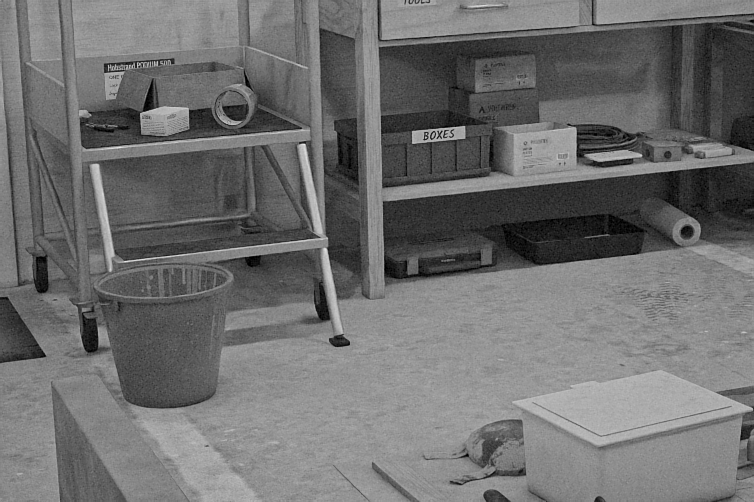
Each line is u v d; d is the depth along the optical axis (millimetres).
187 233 5022
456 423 3672
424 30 4502
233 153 5018
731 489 3222
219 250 4140
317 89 4324
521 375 3977
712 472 3187
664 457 3118
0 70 4709
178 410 3798
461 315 4470
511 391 3868
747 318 4380
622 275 4818
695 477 3169
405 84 5164
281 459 3490
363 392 3887
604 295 4622
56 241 4887
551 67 5327
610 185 5495
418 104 5194
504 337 4271
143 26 4840
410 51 5146
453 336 4290
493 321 4409
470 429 3634
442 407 3774
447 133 4727
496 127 4890
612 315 4436
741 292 4618
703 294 4608
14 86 4748
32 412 3809
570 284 4739
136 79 4539
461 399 3823
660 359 4068
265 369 4068
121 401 3867
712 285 4693
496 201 5361
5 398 3908
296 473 3413
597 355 4110
